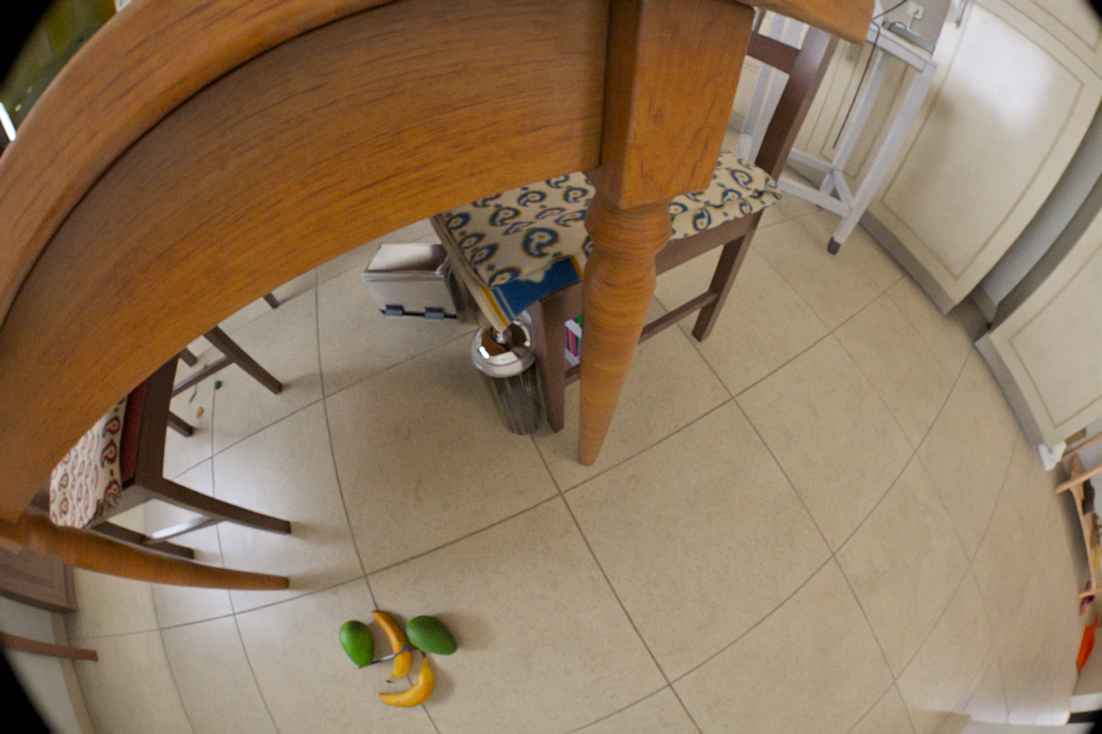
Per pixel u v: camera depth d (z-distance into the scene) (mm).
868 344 875
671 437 743
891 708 352
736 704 449
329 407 766
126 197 51
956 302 845
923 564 538
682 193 177
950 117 549
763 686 462
